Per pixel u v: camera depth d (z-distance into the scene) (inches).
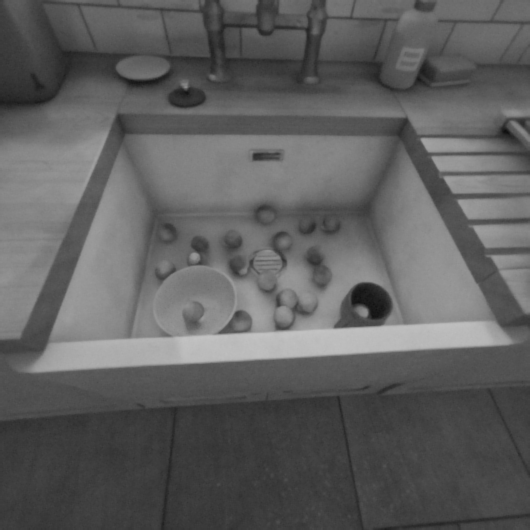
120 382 14.34
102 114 18.93
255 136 21.73
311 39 20.66
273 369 14.20
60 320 13.44
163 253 25.36
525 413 43.45
